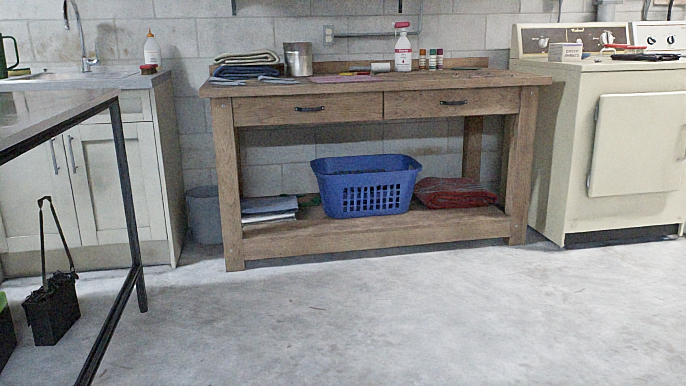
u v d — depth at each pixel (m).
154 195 2.373
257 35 2.791
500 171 3.276
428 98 2.370
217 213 2.719
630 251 2.578
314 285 2.295
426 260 2.522
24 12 2.567
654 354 1.765
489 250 2.622
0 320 1.773
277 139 2.968
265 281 2.341
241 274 2.413
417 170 2.596
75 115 1.405
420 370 1.706
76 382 1.343
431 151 3.153
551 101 2.562
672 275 2.322
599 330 1.911
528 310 2.057
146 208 2.391
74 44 2.646
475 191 2.763
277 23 2.791
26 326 2.013
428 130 3.114
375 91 2.318
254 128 2.928
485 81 2.352
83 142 2.262
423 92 2.358
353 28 2.869
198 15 2.711
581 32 2.900
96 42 2.592
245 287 2.289
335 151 3.050
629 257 2.512
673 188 2.540
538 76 2.406
